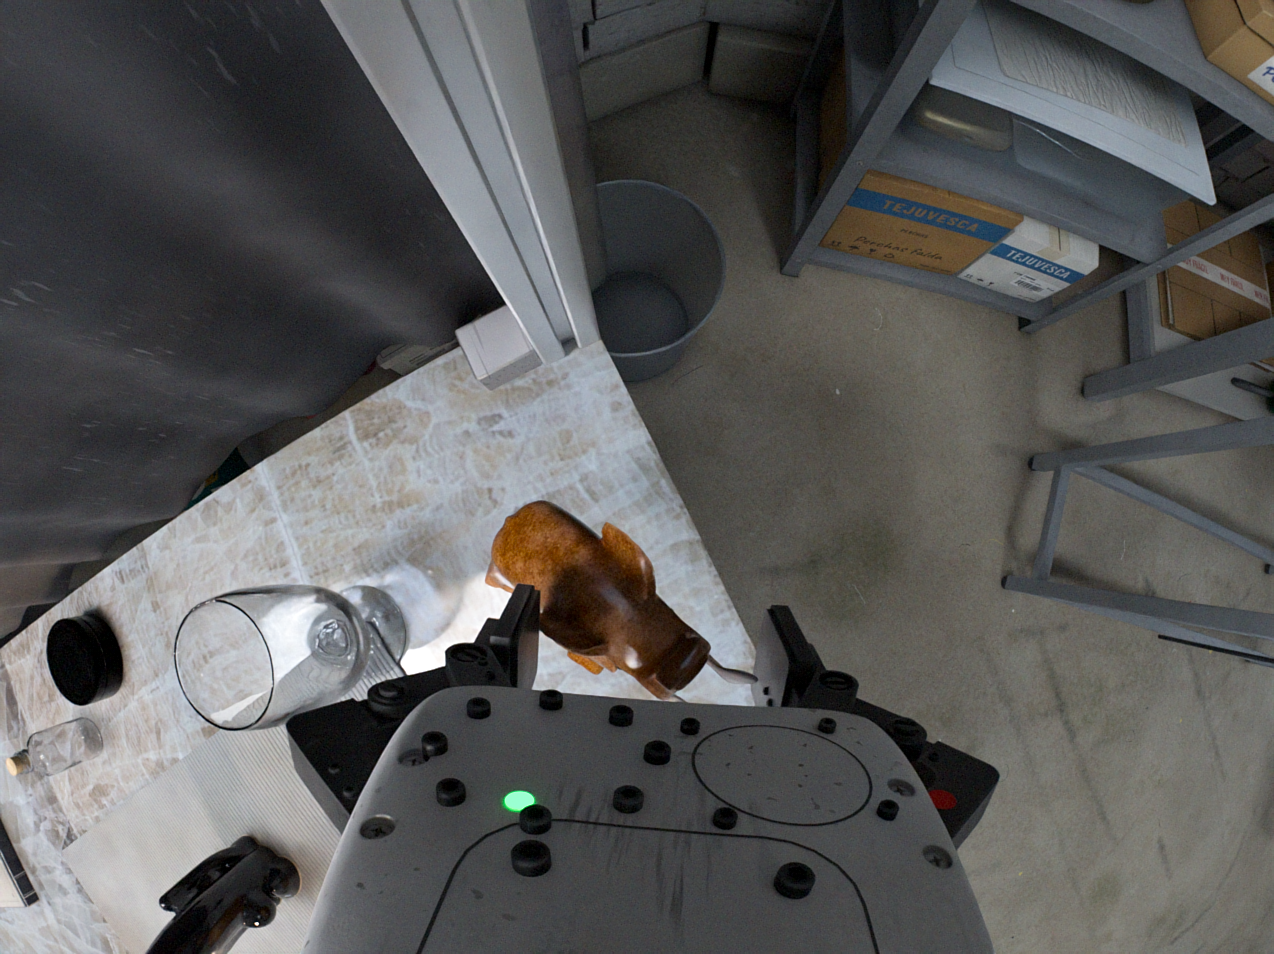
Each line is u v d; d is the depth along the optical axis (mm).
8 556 289
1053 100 573
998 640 1172
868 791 90
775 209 1230
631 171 1240
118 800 387
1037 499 1187
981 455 1195
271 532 397
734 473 1201
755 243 1226
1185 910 1099
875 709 141
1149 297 994
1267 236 1013
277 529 397
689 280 1092
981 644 1172
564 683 389
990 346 1207
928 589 1181
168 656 393
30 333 162
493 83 132
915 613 1179
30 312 150
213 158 151
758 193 1233
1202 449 676
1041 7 387
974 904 65
